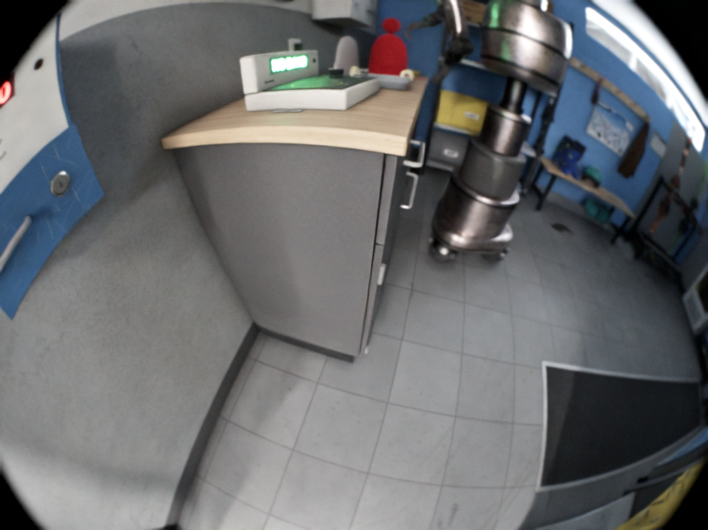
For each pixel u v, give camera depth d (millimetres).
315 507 647
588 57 770
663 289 1327
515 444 762
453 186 1117
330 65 986
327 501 666
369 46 1413
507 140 818
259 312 904
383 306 1211
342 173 372
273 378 970
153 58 241
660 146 783
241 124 345
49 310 201
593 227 1863
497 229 1120
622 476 440
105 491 238
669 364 767
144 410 457
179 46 278
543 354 1023
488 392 927
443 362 1027
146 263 443
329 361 1030
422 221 1645
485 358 1031
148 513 365
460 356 1043
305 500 663
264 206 474
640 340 985
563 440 721
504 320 1159
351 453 791
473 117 1547
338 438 828
